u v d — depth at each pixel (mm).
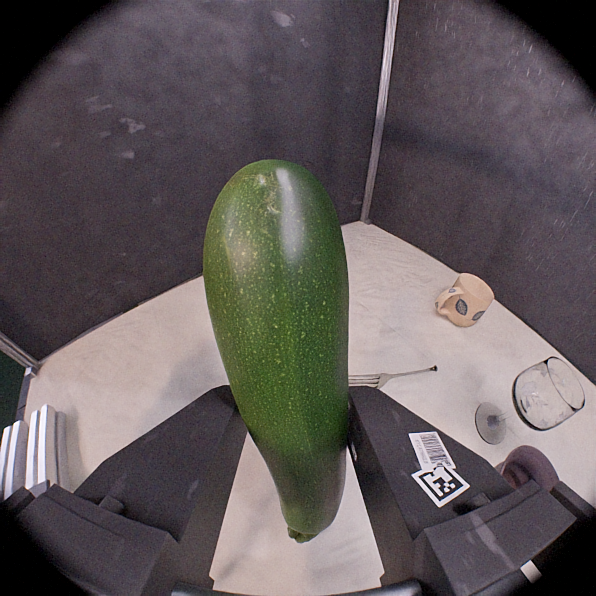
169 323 333
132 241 290
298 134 368
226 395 81
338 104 361
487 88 203
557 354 284
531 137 197
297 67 254
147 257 327
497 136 248
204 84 204
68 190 167
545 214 240
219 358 293
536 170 221
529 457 112
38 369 213
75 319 271
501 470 107
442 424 222
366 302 390
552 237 245
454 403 242
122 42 94
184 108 215
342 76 309
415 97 328
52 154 124
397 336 333
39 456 103
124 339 298
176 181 290
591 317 208
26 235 146
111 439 177
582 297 220
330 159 462
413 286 433
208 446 51
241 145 315
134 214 267
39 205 144
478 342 322
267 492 170
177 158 265
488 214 359
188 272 414
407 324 353
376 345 320
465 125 290
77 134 134
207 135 271
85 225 215
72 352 258
